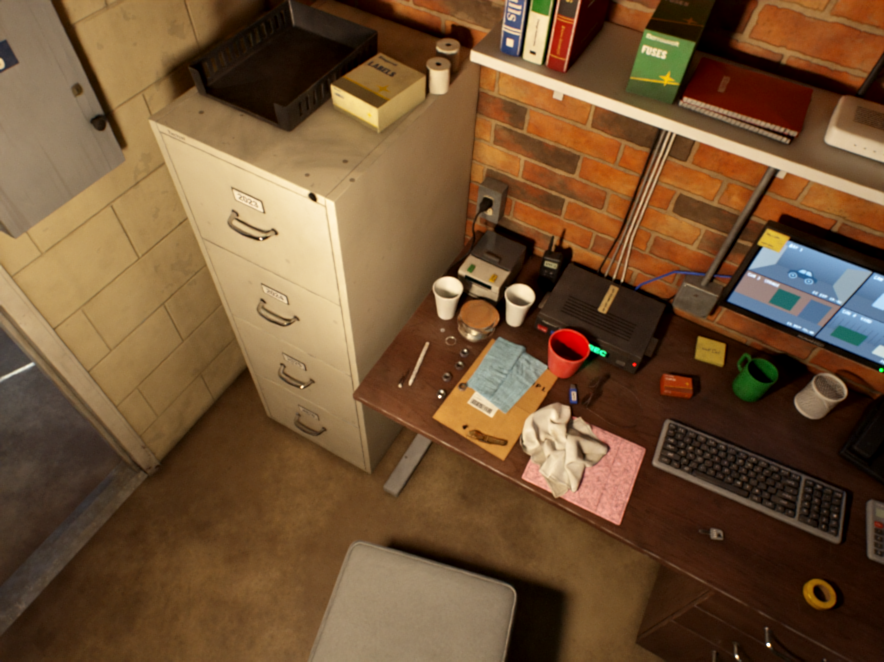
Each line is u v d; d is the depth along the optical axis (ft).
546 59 3.974
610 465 5.037
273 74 4.672
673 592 5.870
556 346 5.542
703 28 3.783
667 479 5.008
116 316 5.797
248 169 4.150
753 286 5.004
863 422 5.235
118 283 5.647
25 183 4.201
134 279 5.797
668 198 5.144
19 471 7.270
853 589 4.590
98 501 7.092
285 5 4.916
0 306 4.733
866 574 4.658
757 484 4.968
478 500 7.338
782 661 5.002
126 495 7.162
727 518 4.847
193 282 6.551
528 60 4.023
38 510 7.023
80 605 6.484
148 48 4.900
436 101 4.643
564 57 3.893
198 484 7.281
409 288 5.854
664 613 5.837
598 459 5.030
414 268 5.744
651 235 5.495
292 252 4.639
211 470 7.387
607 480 4.961
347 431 6.795
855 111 3.679
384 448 7.475
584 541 7.124
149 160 5.366
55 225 4.837
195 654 6.274
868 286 4.521
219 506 7.144
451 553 6.968
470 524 7.168
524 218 6.104
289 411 7.279
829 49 3.849
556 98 4.979
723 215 5.007
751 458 5.065
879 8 3.593
